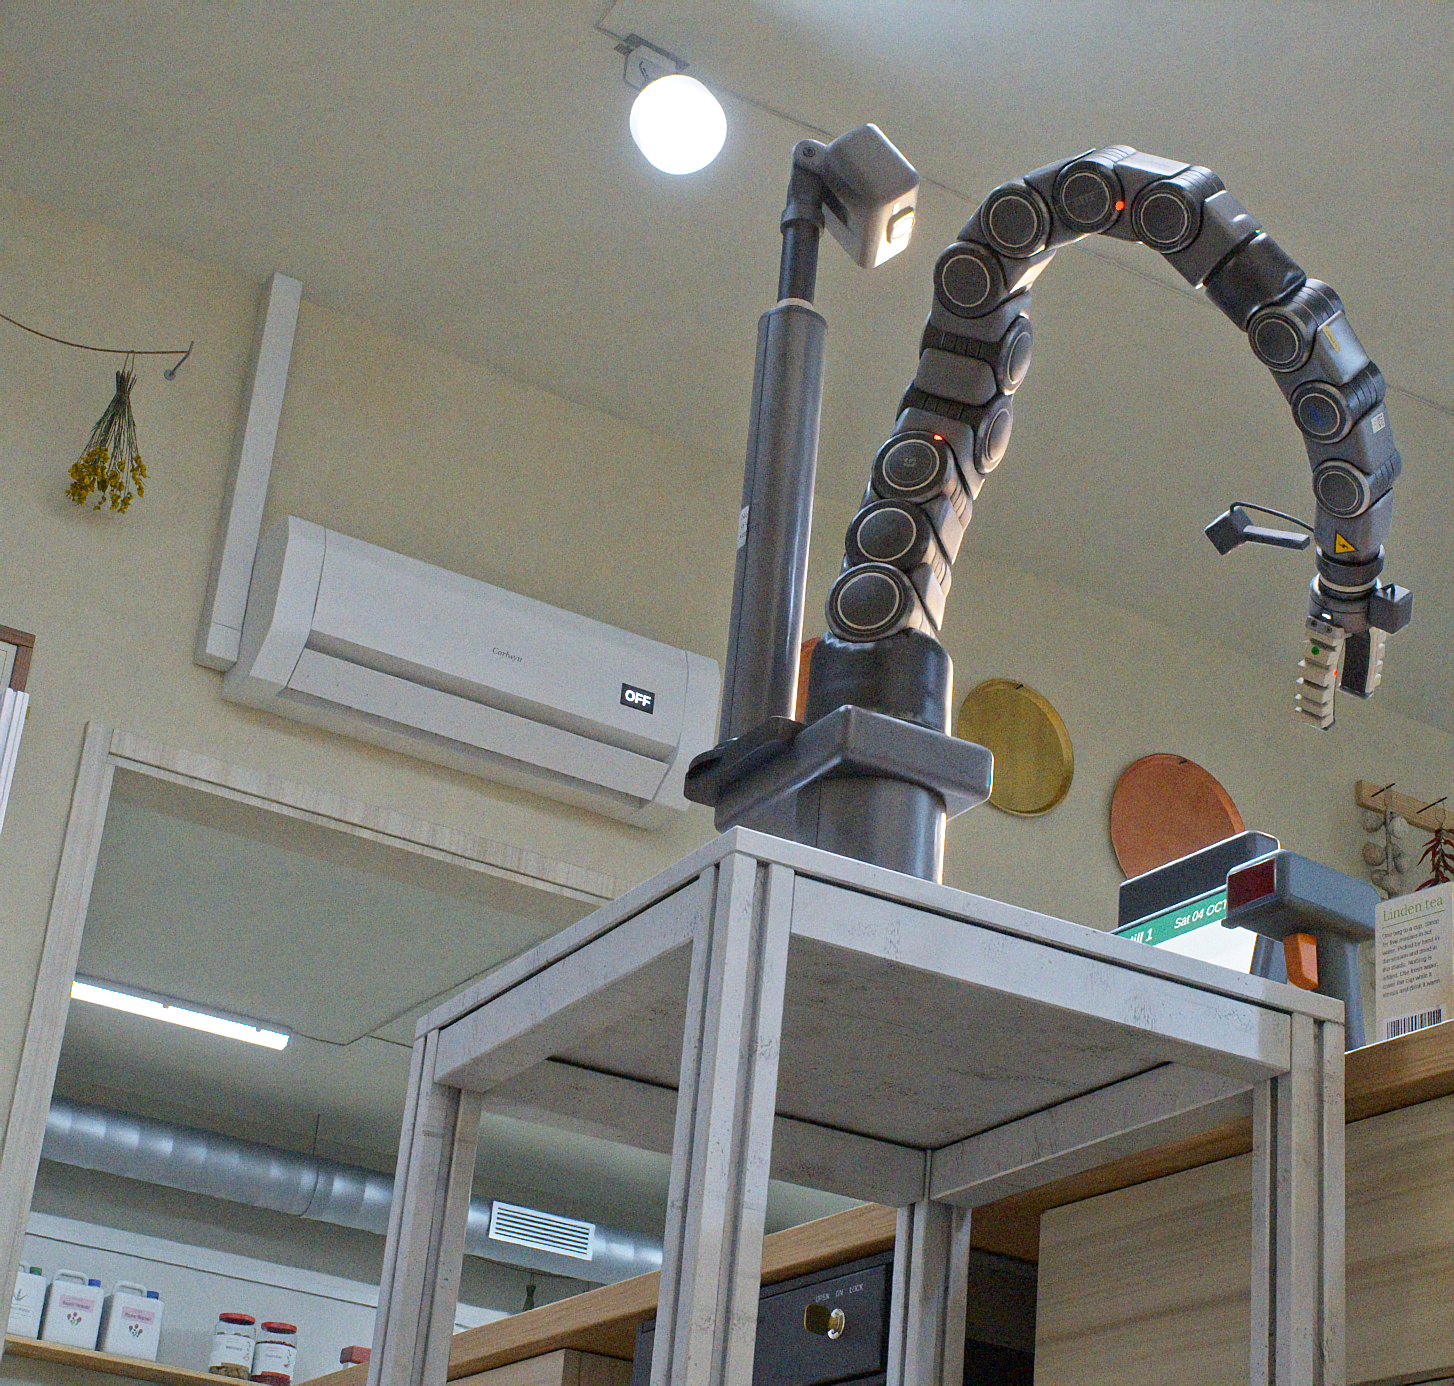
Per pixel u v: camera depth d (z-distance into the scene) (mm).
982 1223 2119
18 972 4688
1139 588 6162
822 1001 1798
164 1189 10383
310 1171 10261
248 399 5217
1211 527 2009
